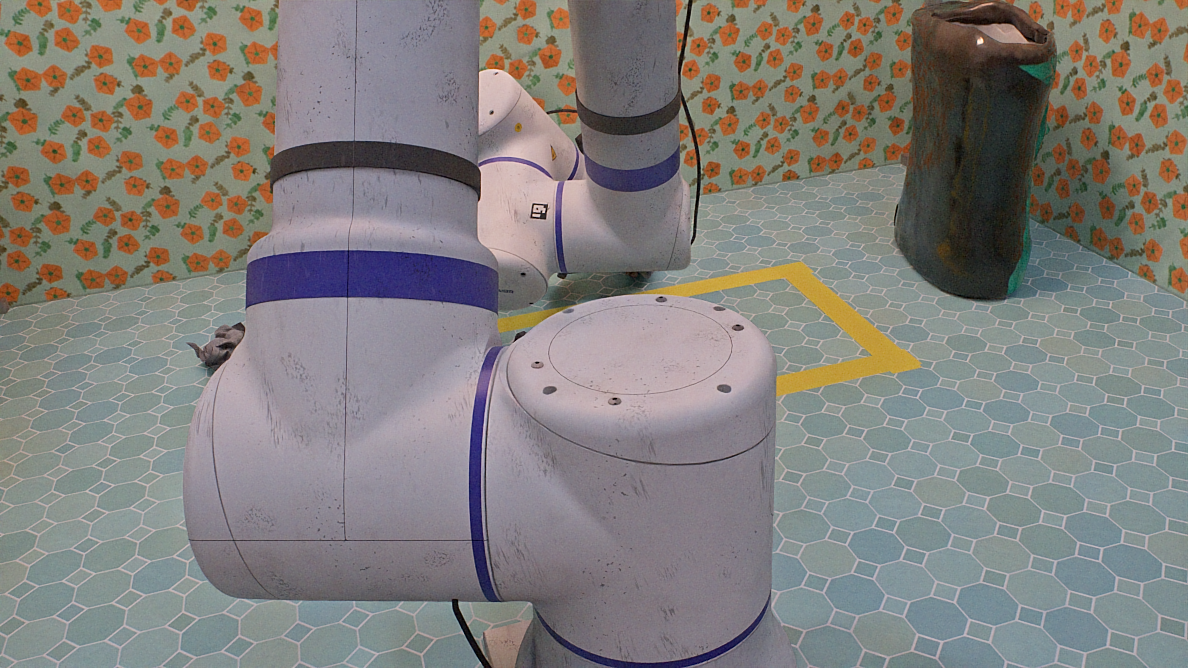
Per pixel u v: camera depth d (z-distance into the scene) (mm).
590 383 553
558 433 539
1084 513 895
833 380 1114
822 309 1264
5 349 1286
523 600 606
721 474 547
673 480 536
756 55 1557
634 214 1028
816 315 1251
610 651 599
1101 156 1323
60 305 1394
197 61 1328
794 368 1142
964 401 1064
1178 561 836
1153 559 839
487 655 777
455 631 809
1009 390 1078
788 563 859
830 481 955
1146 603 796
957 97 1181
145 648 810
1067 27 1338
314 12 615
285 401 577
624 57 903
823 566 853
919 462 974
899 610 804
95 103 1314
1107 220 1333
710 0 1497
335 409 570
